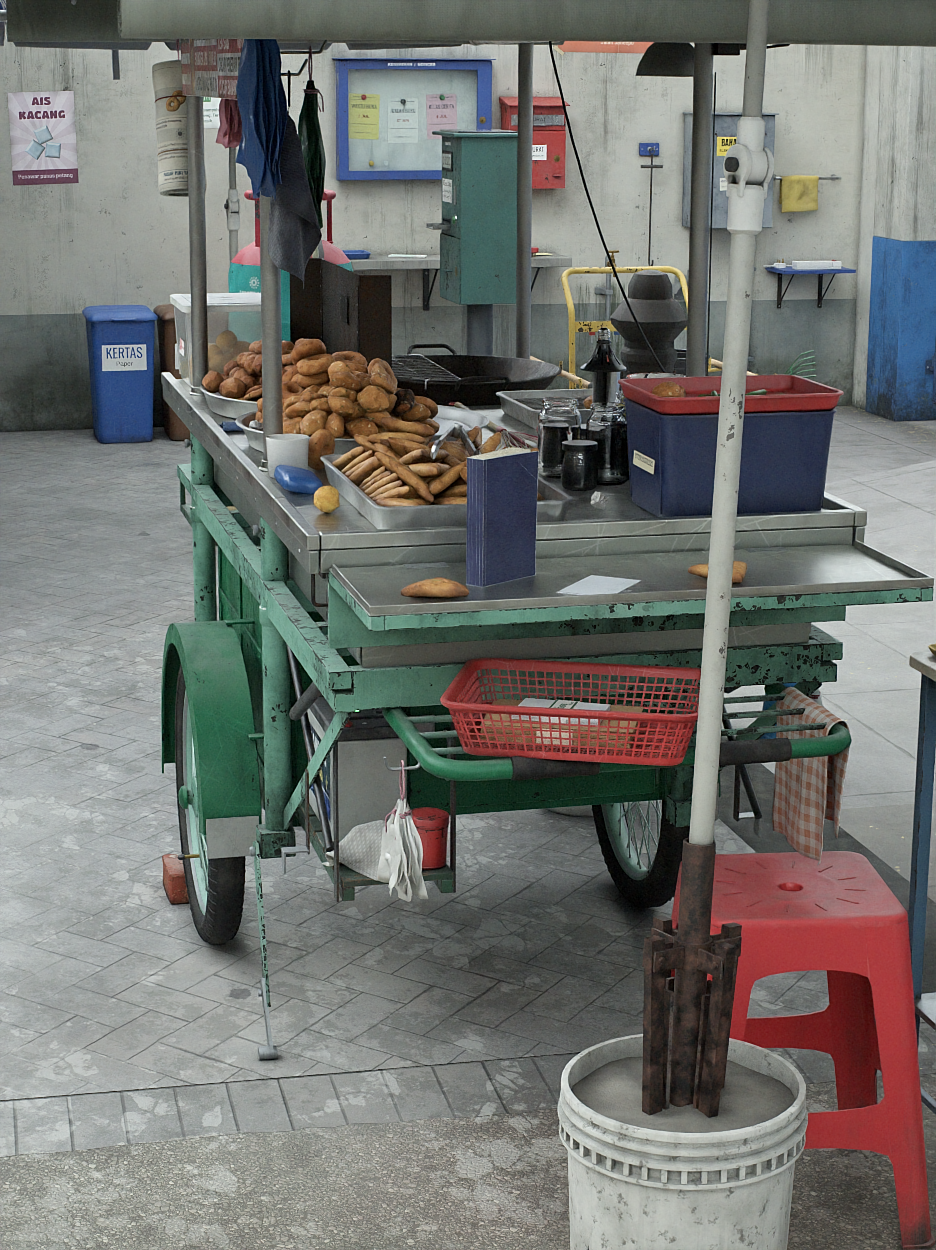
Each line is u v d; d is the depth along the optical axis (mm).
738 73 11269
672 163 11292
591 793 4190
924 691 3517
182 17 2777
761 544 3444
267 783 3999
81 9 5449
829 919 3259
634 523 3383
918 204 11059
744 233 2877
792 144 11420
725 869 3465
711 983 3071
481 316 7643
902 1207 3327
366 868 3658
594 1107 3061
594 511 3535
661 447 3419
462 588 3080
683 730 3058
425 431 3659
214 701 4196
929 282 11164
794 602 3142
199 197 4675
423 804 4115
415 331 11172
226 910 4272
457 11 2855
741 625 3459
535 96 11050
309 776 3714
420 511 3333
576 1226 3073
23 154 10529
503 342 11292
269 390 3838
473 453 3504
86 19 5455
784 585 3133
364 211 10976
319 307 5027
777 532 3445
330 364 4113
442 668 3362
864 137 11480
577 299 11334
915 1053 3307
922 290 11164
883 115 11221
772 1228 3017
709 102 3908
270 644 3934
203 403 4651
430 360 5068
